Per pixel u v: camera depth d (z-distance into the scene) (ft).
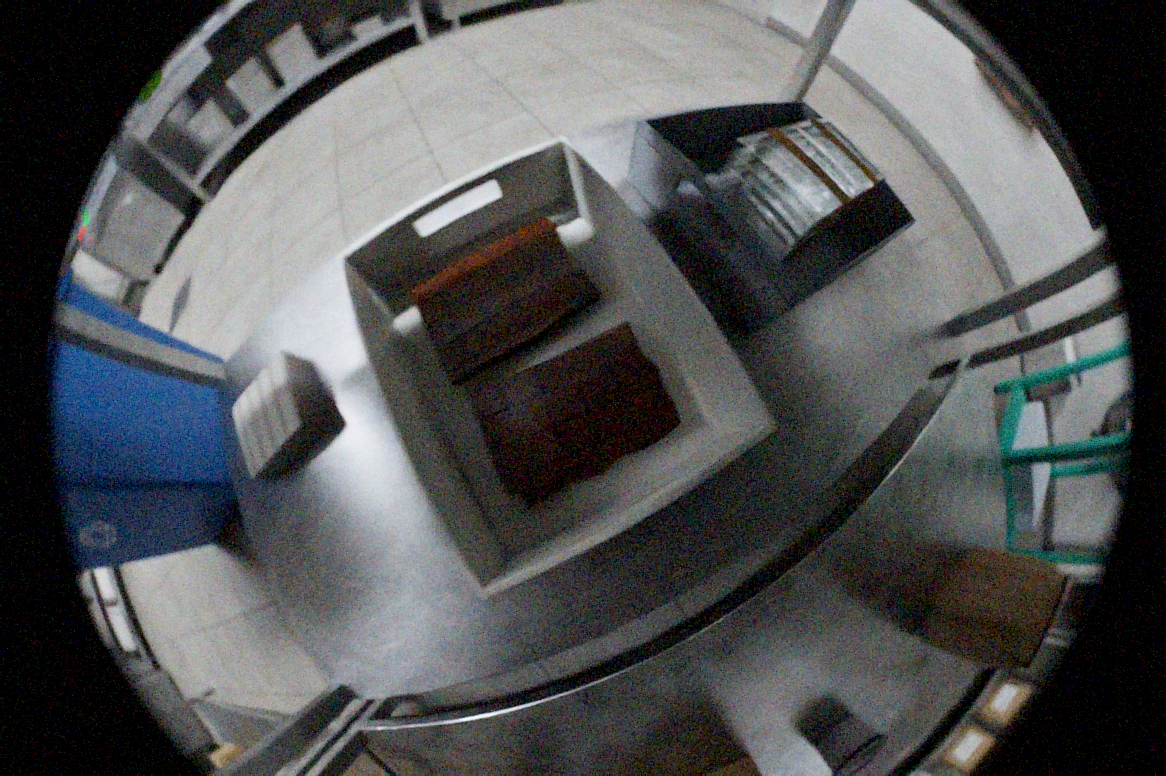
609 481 1.224
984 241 2.348
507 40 2.682
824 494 1.872
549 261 1.269
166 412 1.014
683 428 1.256
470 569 0.827
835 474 1.249
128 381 0.632
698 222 1.206
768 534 1.212
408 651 1.104
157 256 1.875
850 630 1.119
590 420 1.116
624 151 1.490
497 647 1.127
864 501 1.236
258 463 1.043
